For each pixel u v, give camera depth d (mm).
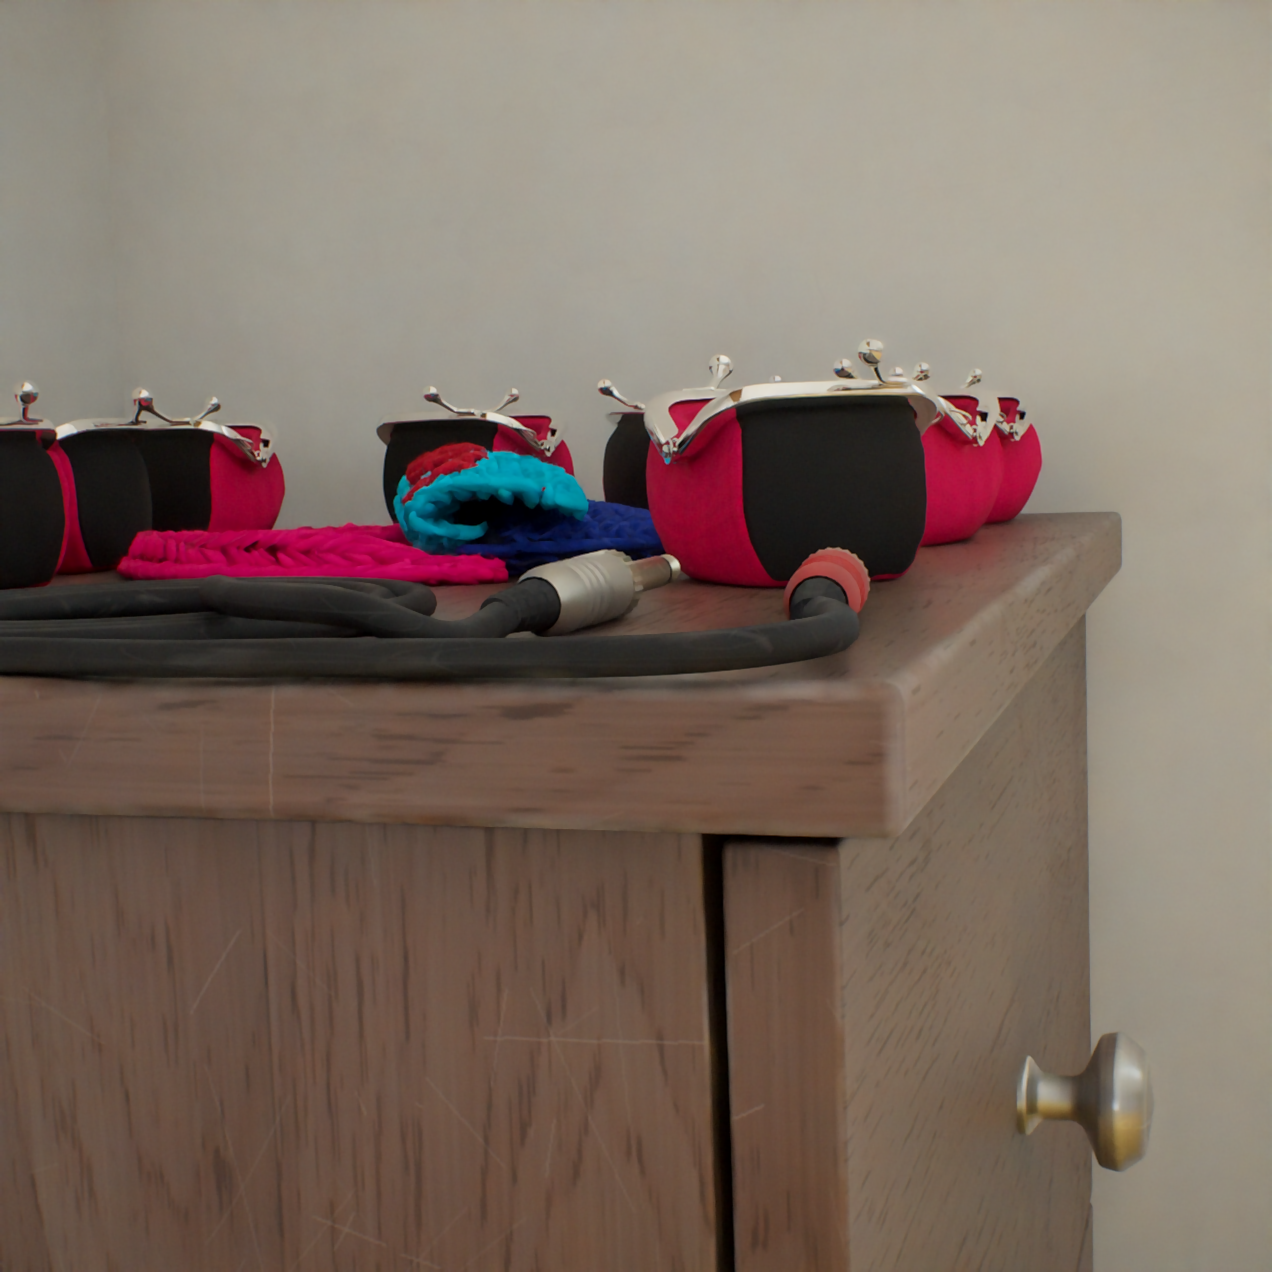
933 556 496
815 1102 283
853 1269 287
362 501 807
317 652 283
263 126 801
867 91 724
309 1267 311
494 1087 297
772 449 409
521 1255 299
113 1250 322
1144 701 718
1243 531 700
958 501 536
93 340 814
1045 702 553
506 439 653
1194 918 721
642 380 763
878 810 261
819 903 279
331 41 788
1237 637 705
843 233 733
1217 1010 722
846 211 731
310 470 812
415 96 779
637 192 755
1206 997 723
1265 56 680
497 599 316
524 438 652
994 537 566
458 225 780
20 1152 326
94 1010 318
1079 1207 656
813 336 740
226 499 625
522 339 777
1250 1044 720
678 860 283
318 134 794
